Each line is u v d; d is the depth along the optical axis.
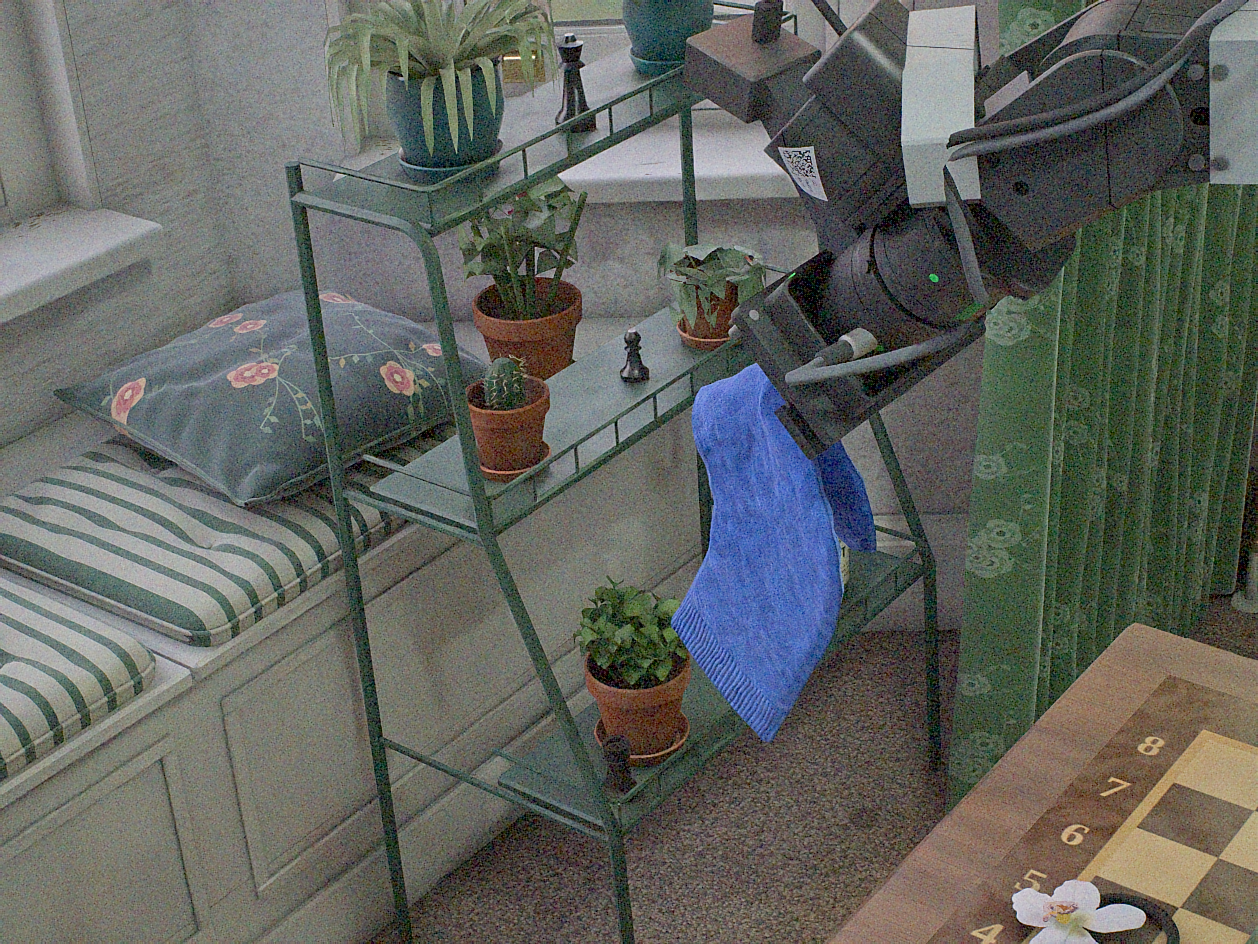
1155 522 2.410
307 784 2.088
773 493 0.983
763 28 0.881
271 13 2.354
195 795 1.963
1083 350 2.109
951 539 2.609
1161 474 2.379
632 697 1.941
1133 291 2.138
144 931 1.954
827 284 0.880
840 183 0.817
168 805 1.937
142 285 2.411
